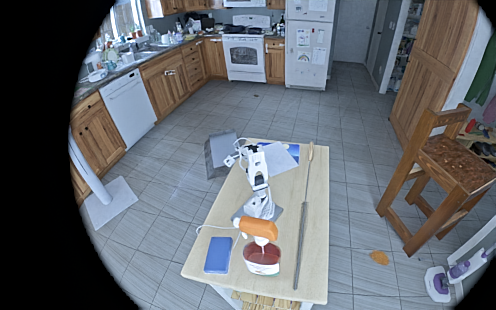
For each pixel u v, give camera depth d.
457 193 1.002
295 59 3.386
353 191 1.942
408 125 2.386
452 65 1.568
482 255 0.939
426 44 2.047
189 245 1.456
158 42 2.906
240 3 3.206
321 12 2.890
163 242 1.451
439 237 1.530
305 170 0.912
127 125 2.128
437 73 1.802
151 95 2.436
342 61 5.413
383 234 1.594
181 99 3.100
